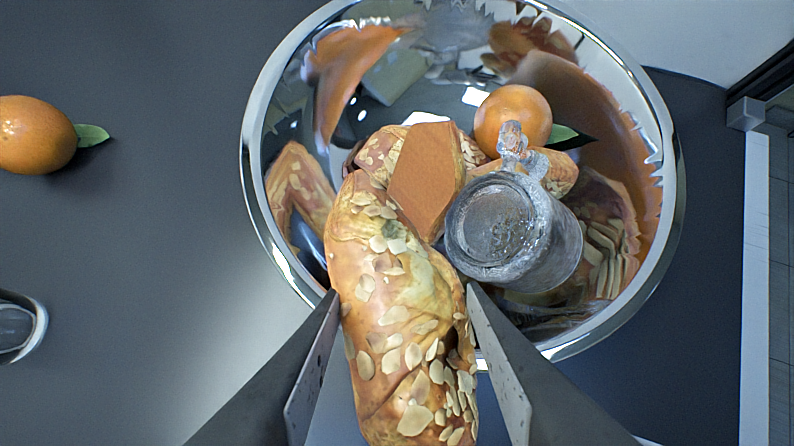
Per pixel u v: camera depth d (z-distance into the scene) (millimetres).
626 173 374
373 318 154
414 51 437
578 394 92
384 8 396
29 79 464
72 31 489
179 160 441
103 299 389
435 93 461
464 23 422
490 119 380
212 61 486
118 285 394
